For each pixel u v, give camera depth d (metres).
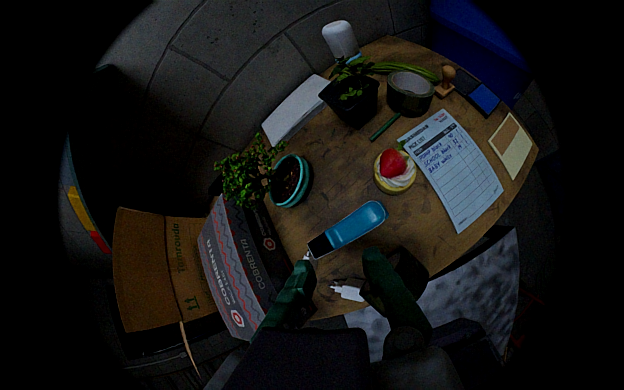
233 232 0.233
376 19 0.166
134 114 0.117
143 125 0.160
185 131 0.278
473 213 0.135
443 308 0.171
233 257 0.218
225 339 1.056
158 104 0.158
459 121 0.151
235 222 0.250
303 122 0.330
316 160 0.307
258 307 0.178
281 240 0.332
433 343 0.129
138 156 0.202
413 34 0.204
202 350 0.709
